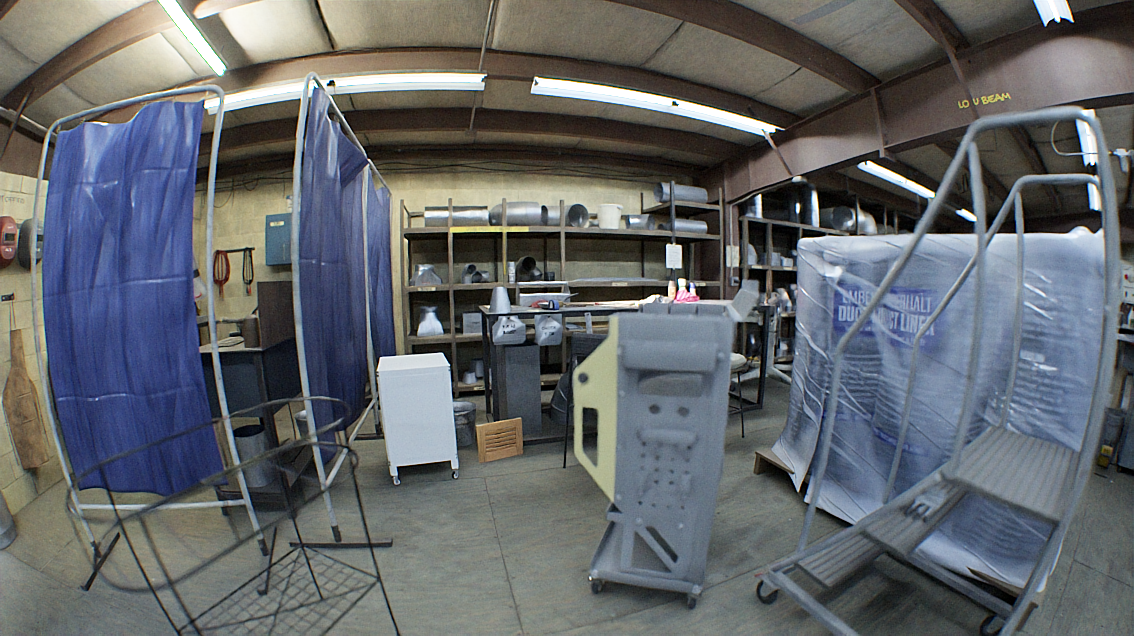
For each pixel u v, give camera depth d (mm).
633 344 1073
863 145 2595
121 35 882
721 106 3138
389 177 4019
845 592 1084
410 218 4104
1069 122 1359
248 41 1637
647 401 1139
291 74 2139
